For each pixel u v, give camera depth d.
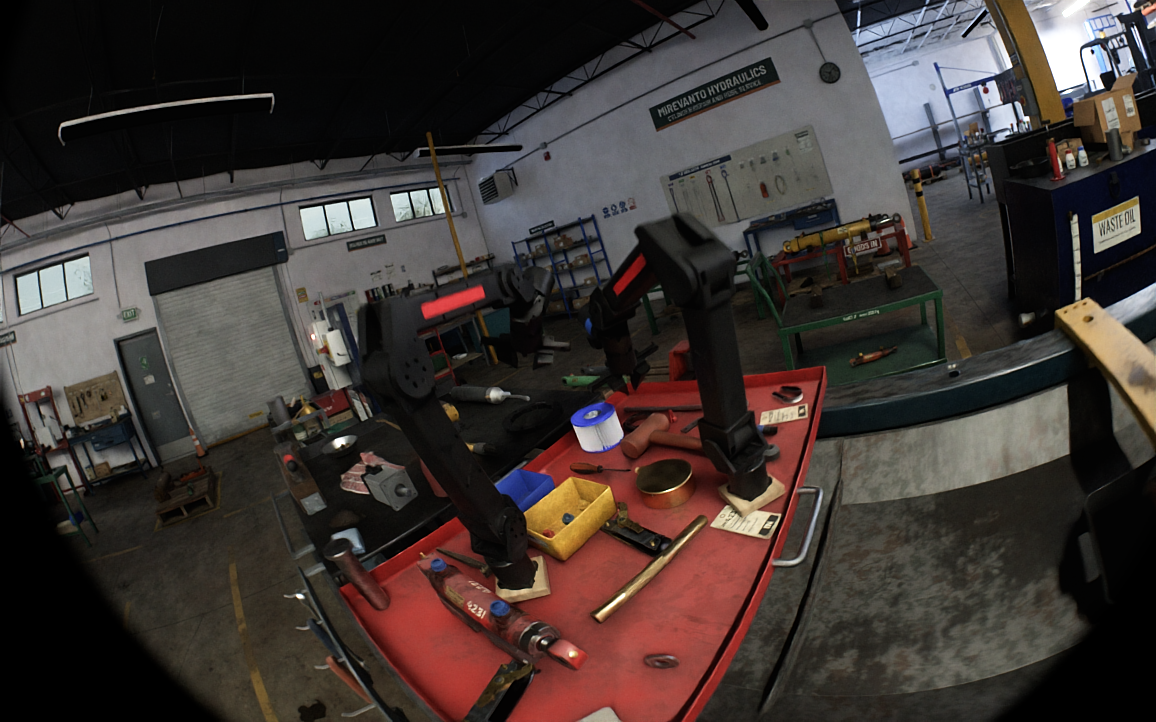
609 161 7.054
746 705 0.192
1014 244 1.602
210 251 4.159
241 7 2.145
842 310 1.953
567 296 8.178
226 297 4.362
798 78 5.027
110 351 2.180
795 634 0.283
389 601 0.361
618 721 0.155
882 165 4.581
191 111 1.961
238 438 3.726
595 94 6.966
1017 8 1.626
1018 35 1.699
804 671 0.223
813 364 2.287
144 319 2.932
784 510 0.442
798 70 5.001
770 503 0.470
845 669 0.196
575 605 0.363
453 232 5.710
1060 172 1.136
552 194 7.922
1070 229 0.962
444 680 0.217
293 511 1.919
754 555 0.377
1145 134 0.698
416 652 0.261
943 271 3.064
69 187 1.583
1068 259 0.980
